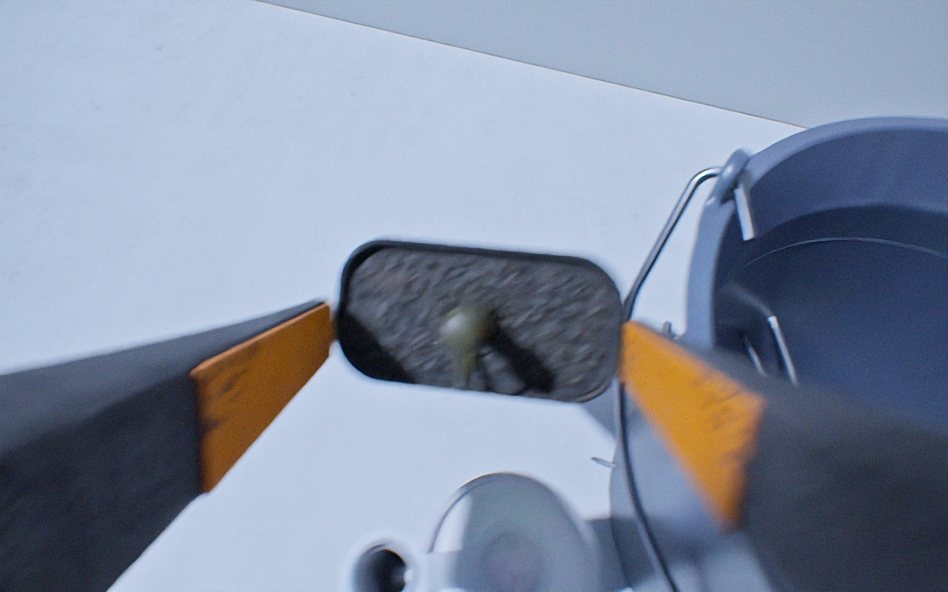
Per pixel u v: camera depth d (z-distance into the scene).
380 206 0.490
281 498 0.336
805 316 0.343
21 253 0.432
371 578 0.154
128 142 0.516
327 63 0.616
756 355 0.353
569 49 0.614
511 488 0.147
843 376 0.371
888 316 0.322
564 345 0.116
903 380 0.342
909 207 0.264
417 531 0.330
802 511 0.052
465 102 0.591
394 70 0.617
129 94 0.559
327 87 0.590
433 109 0.580
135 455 0.052
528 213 0.497
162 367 0.059
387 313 0.120
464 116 0.576
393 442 0.362
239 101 0.565
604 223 0.497
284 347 0.087
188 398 0.061
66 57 0.589
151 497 0.055
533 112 0.589
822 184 0.247
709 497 0.070
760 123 0.606
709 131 0.591
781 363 0.388
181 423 0.060
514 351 0.117
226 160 0.511
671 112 0.607
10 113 0.529
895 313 0.318
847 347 0.353
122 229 0.453
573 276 0.116
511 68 0.637
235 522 0.326
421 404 0.379
